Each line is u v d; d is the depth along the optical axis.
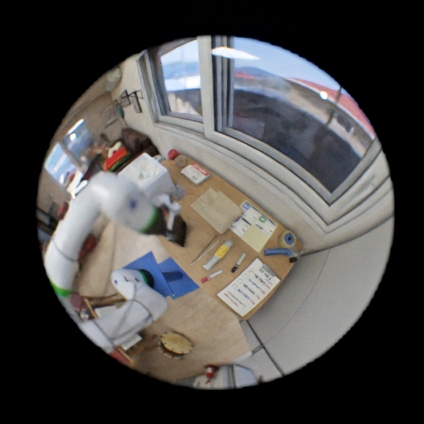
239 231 0.682
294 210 0.541
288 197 0.529
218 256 0.610
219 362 0.578
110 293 0.992
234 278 0.568
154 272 0.587
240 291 0.534
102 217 1.561
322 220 0.424
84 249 1.036
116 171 1.282
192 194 0.799
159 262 1.283
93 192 0.173
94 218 0.195
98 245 1.325
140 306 0.253
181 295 1.104
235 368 0.431
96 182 0.177
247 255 0.623
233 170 0.724
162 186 0.678
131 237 1.414
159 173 0.609
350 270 0.183
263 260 0.605
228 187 0.817
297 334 0.174
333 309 0.136
